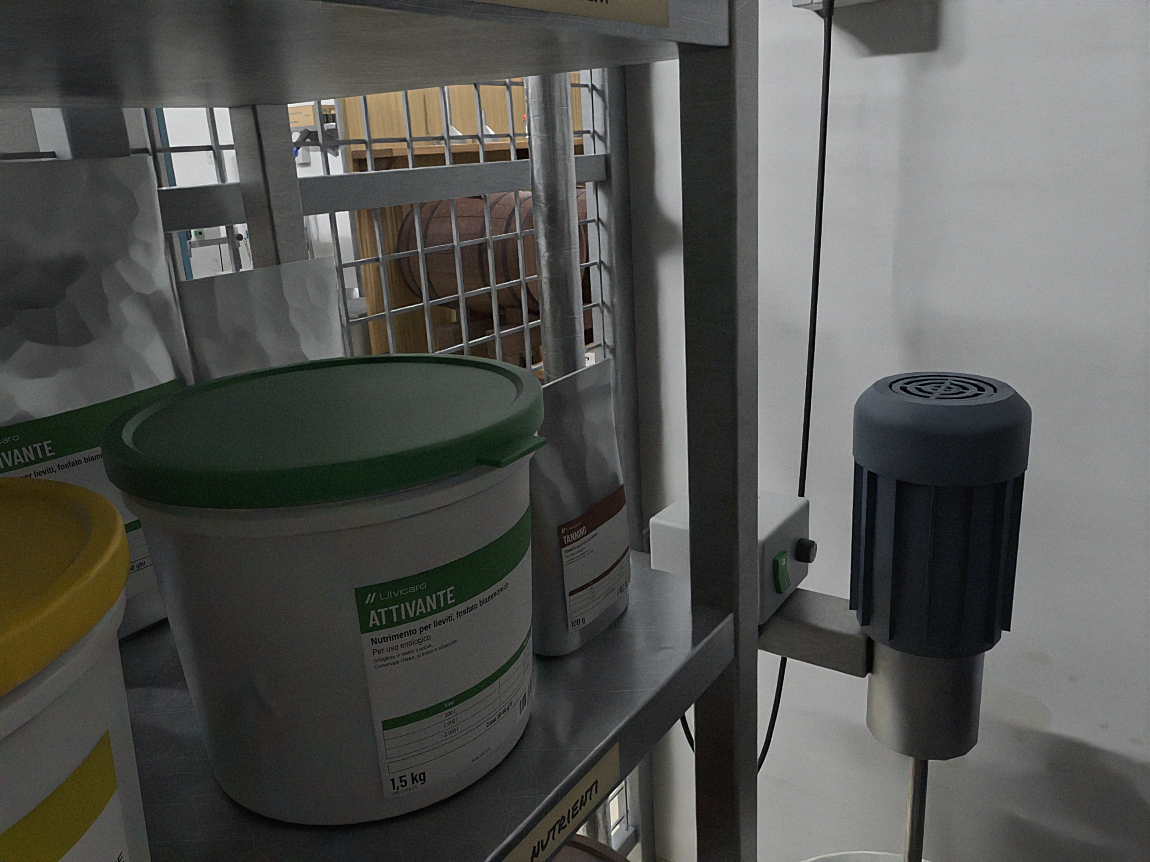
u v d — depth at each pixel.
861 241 0.968
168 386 0.526
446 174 0.850
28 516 0.279
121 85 0.421
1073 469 0.911
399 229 3.511
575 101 4.349
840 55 0.929
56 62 0.322
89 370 0.487
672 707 0.454
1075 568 0.936
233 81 0.436
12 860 0.216
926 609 0.684
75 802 0.234
